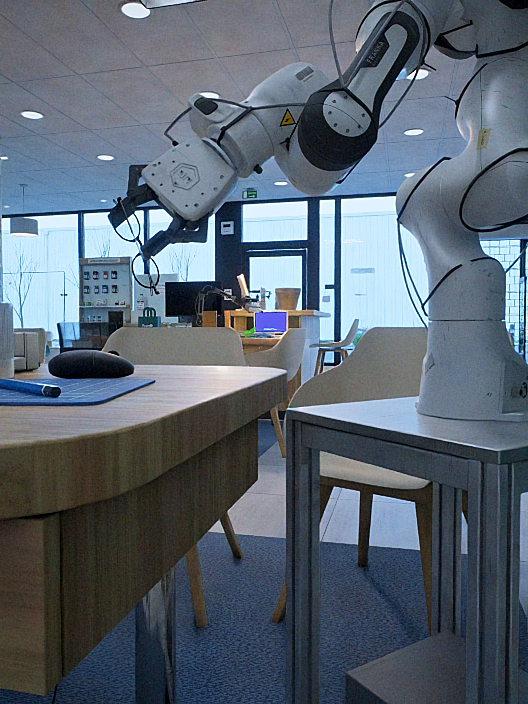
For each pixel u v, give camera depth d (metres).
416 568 1.952
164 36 4.118
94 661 1.408
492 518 0.620
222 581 1.854
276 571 1.930
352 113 0.715
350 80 0.722
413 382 1.845
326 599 1.729
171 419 0.454
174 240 0.781
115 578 0.429
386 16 0.784
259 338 4.390
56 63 4.532
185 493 0.566
